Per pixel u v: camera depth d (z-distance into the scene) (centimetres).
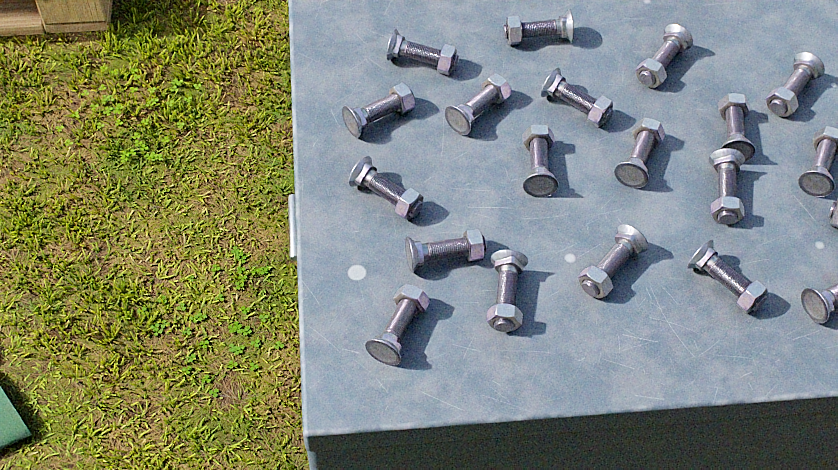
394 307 85.3
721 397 81.3
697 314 85.2
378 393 81.2
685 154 93.9
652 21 102.5
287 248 161.2
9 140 171.4
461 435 81.5
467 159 93.4
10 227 162.0
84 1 179.3
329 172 92.5
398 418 80.1
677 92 97.7
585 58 99.9
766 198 91.4
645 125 92.6
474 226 89.6
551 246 88.6
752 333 84.3
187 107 175.5
